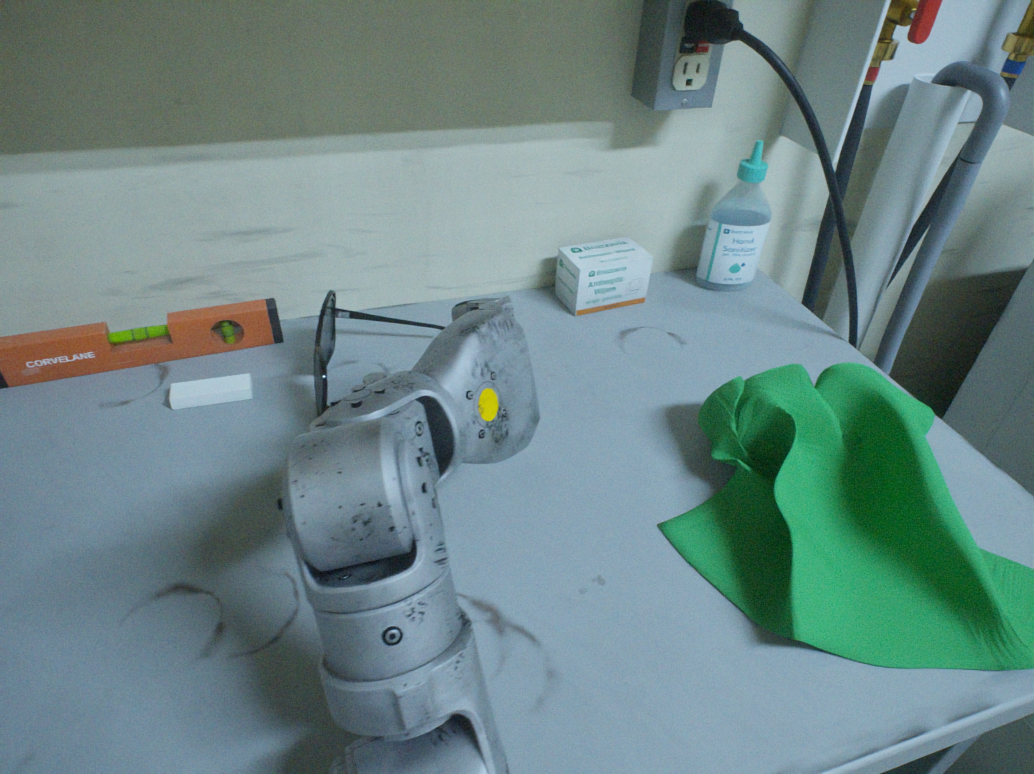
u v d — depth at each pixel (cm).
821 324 70.8
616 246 70.6
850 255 61.2
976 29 71.8
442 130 60.8
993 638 40.9
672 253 77.5
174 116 53.5
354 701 26.4
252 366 60.7
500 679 38.9
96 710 36.5
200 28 50.5
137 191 55.9
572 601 43.2
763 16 63.9
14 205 53.7
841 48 62.3
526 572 44.7
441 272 69.5
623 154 67.9
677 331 68.5
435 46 56.4
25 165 52.3
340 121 57.6
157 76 51.5
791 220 80.1
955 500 51.7
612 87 63.4
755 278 78.0
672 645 41.1
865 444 50.4
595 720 37.3
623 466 52.9
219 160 56.4
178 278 61.3
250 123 55.5
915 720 38.1
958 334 104.8
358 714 26.5
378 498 25.3
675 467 53.1
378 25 54.1
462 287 71.3
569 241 72.1
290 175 59.0
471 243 68.6
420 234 66.2
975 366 86.7
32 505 47.2
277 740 35.7
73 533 45.5
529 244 70.8
